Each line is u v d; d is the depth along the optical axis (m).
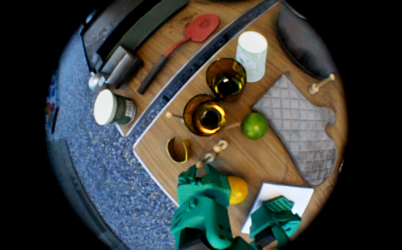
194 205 0.116
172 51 0.335
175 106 0.348
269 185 0.253
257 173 0.280
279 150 0.269
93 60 0.312
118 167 1.334
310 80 0.250
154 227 1.160
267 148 0.278
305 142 0.228
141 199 1.224
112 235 1.306
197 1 0.360
